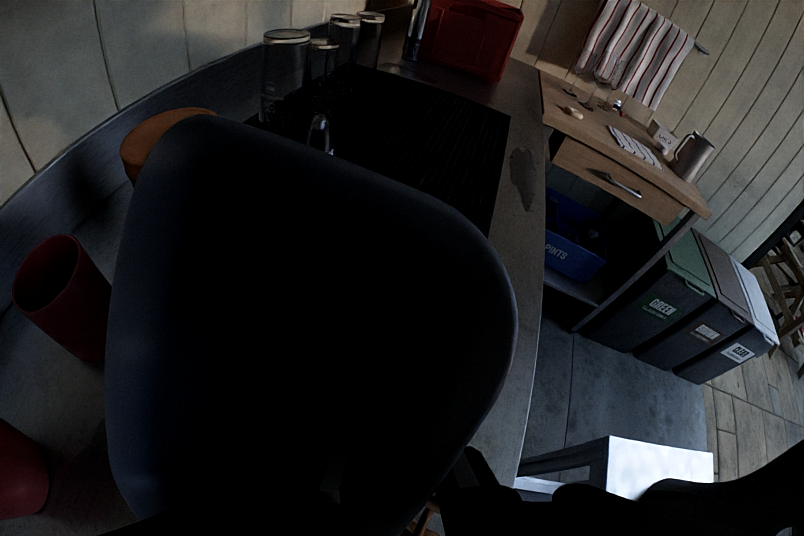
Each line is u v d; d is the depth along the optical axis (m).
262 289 0.167
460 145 0.530
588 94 1.132
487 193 0.465
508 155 0.574
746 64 0.685
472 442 0.257
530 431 1.138
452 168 0.481
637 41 0.854
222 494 0.053
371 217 0.079
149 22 0.273
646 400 1.297
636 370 1.402
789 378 1.623
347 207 0.080
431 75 0.774
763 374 1.578
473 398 0.068
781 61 0.555
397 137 0.520
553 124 0.815
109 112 0.290
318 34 0.646
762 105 0.746
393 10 0.956
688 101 0.957
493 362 0.067
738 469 1.055
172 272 0.108
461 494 0.065
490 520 0.050
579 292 1.290
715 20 0.651
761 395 1.435
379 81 0.665
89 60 0.223
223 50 0.433
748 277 1.163
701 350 1.198
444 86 0.737
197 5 0.328
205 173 0.099
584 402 1.249
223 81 0.458
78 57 0.206
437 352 0.091
